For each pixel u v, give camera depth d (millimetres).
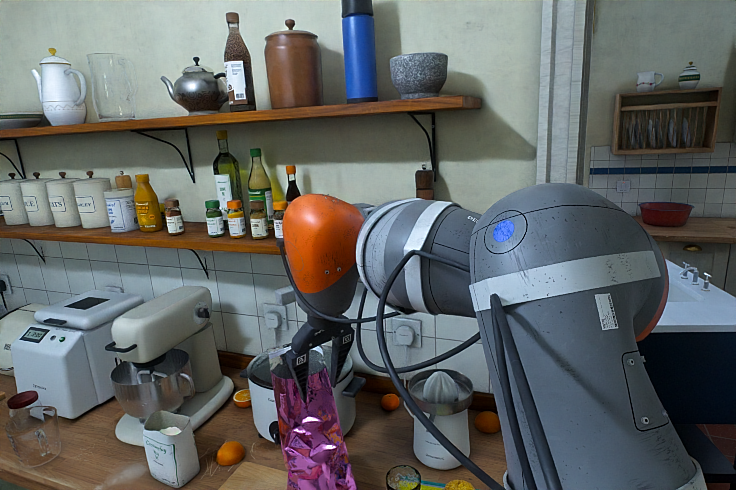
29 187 1593
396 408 1344
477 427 1232
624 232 355
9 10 1616
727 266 2946
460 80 1125
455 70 1123
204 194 1507
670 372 1907
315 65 1111
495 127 1123
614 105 3442
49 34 1576
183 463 1083
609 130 3495
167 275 1654
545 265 324
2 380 1631
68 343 1343
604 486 295
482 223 381
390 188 1263
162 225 1440
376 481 1075
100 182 1514
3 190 1645
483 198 1178
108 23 1472
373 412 1332
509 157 1129
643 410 304
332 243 656
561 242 326
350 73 1082
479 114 1129
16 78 1690
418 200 553
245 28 1300
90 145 1639
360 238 558
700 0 3103
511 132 1112
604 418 302
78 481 1128
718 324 1815
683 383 1914
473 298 370
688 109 3282
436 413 1041
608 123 3486
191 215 1550
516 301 328
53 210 1569
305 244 658
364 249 550
